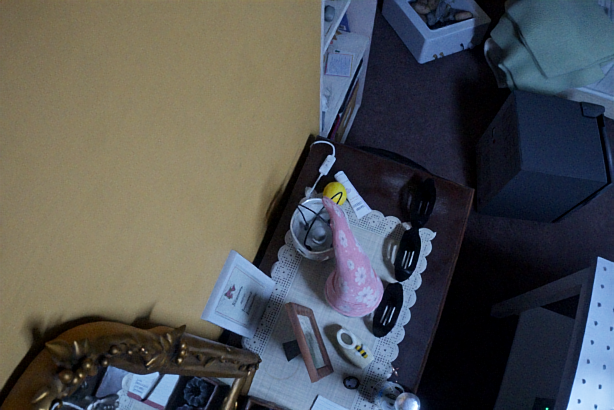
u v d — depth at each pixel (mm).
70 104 291
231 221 780
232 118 613
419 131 2059
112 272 432
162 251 538
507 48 1783
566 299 1752
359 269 795
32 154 270
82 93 299
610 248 1832
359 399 916
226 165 657
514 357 1449
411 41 2174
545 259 1820
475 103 2121
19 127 250
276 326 977
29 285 307
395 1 2135
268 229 1103
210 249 719
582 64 1546
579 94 1826
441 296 999
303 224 1044
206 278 750
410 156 2009
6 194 257
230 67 541
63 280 351
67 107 289
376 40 2272
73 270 362
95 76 306
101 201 373
